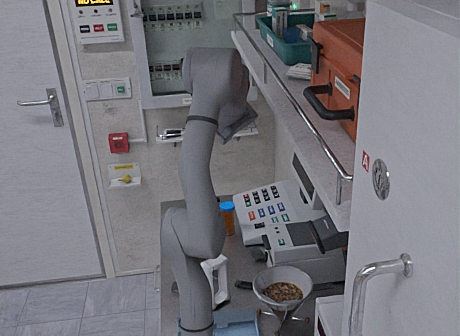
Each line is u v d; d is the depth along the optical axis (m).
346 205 0.561
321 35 0.808
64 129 2.272
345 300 0.545
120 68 2.180
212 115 0.650
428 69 0.313
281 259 1.168
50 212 2.460
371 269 0.367
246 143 2.435
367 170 0.437
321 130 0.750
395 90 0.365
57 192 2.415
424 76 0.319
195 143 0.630
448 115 0.295
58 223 2.495
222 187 2.532
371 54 0.403
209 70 0.657
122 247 2.617
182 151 0.633
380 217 0.419
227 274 1.149
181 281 0.670
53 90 2.176
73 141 2.304
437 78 0.304
